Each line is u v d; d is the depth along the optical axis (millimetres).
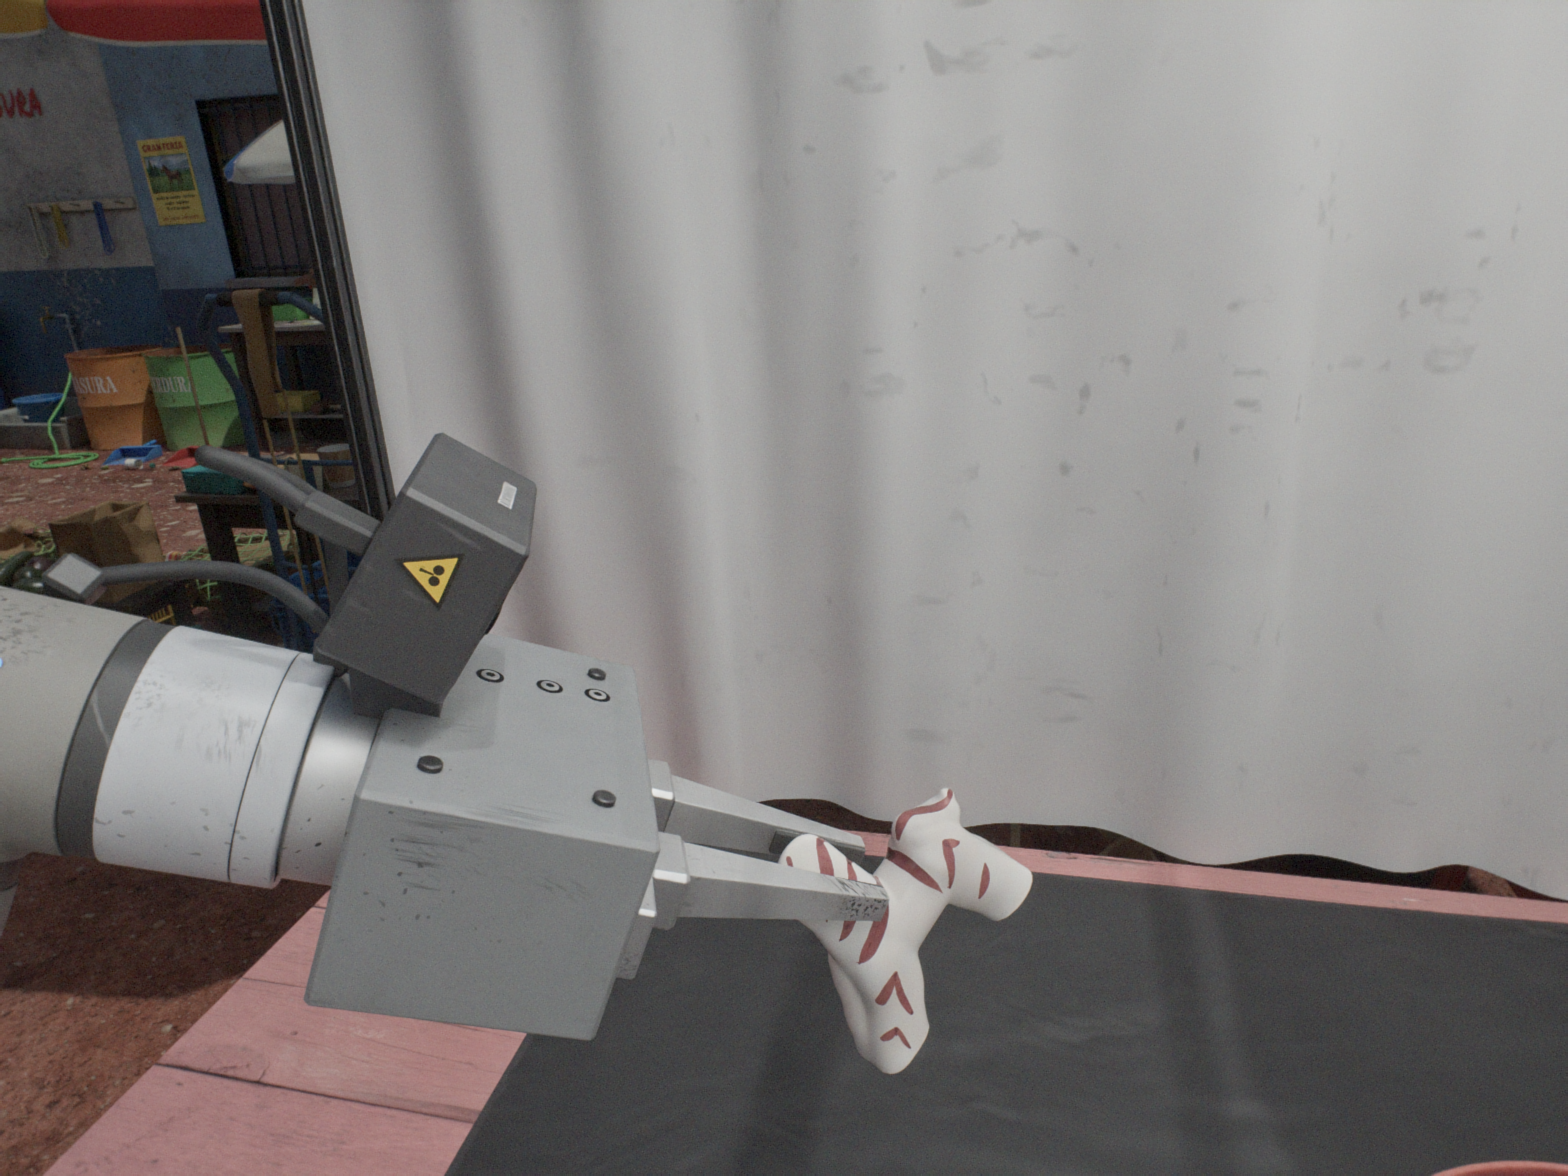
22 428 6652
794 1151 544
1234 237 609
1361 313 624
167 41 2418
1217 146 597
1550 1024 601
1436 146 578
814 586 783
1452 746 704
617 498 784
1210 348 636
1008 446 709
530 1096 586
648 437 751
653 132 672
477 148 702
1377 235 607
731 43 659
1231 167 597
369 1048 627
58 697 238
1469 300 599
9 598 252
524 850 240
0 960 2011
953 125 639
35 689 237
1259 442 645
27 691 236
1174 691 724
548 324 742
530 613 850
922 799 811
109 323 6910
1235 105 586
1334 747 726
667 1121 566
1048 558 734
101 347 6997
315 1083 603
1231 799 737
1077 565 729
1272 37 569
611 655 833
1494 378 616
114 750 239
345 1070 611
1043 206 650
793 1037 618
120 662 248
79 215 6660
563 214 716
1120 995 638
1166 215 622
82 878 2252
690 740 837
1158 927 694
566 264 728
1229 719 713
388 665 240
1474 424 625
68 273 6841
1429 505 645
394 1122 575
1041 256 662
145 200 6508
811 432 734
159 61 6145
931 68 628
